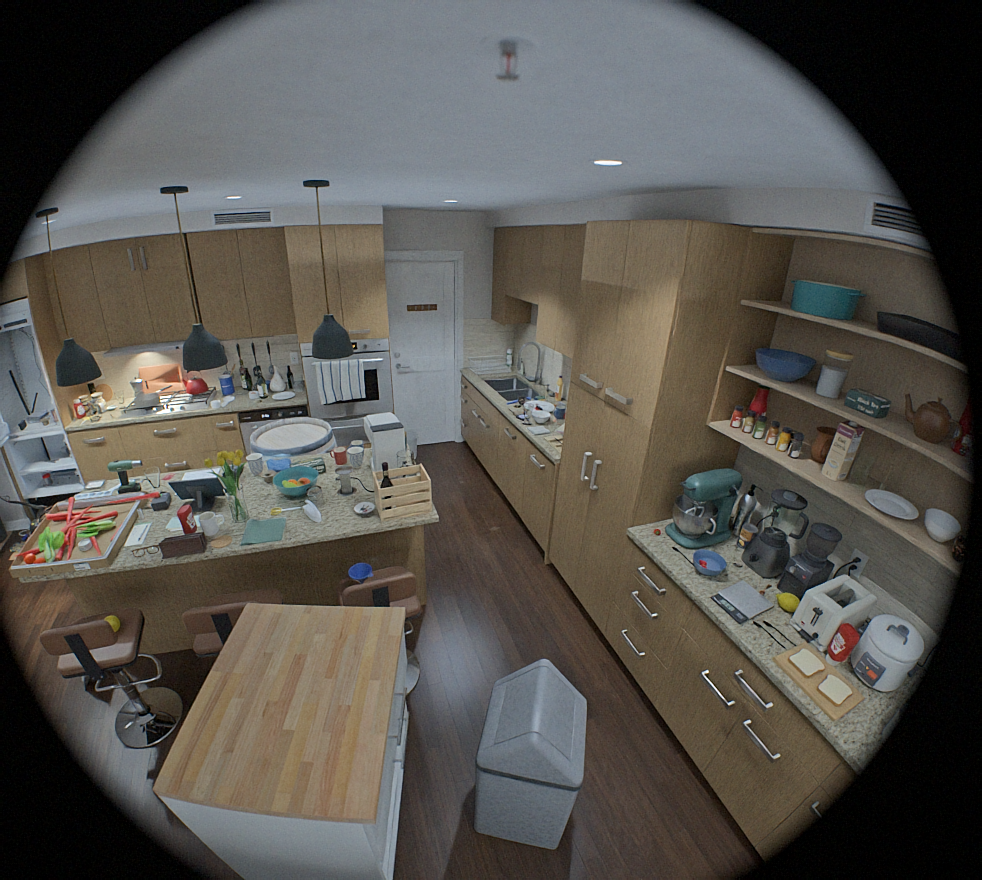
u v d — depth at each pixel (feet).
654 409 6.357
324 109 2.605
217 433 12.314
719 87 1.913
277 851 3.865
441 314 15.030
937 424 3.809
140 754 6.180
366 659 4.872
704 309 5.851
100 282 10.543
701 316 5.886
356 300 11.957
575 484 8.896
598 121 2.845
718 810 5.724
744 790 5.157
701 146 3.273
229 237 11.190
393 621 5.387
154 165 3.800
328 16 1.351
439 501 13.398
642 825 5.647
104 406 12.045
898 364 4.656
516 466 11.891
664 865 5.097
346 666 4.777
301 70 1.899
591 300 7.528
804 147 2.725
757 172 4.026
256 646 4.951
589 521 8.545
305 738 3.994
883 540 5.090
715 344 6.179
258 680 4.542
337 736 4.037
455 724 7.168
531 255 11.847
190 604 7.831
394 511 7.347
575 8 1.302
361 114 2.769
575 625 9.158
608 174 5.194
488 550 11.343
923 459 4.479
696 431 6.821
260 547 6.694
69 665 5.330
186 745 3.794
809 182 4.044
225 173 4.831
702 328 5.981
